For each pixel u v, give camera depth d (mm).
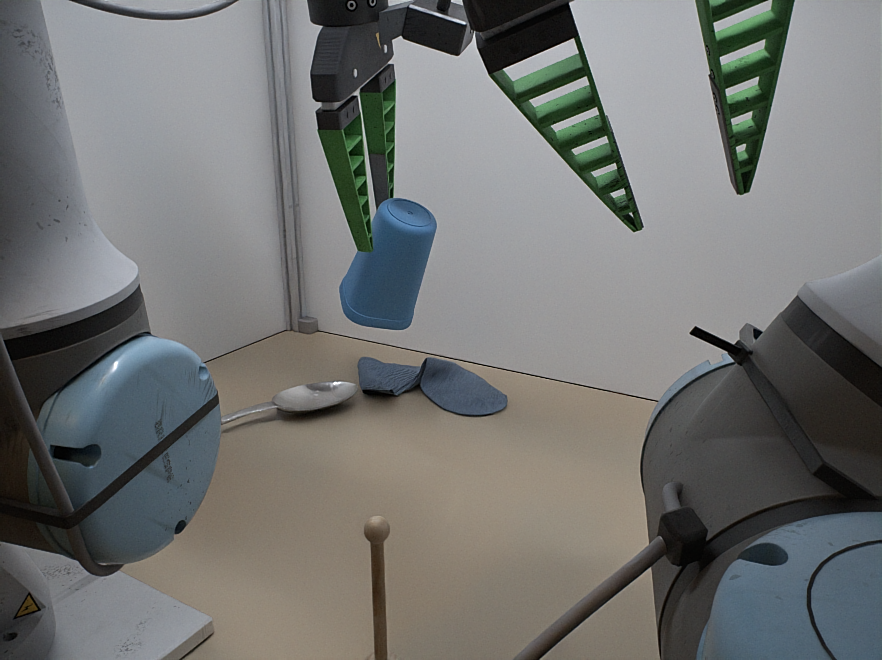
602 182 357
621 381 746
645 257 698
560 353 774
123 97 700
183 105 760
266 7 826
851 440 190
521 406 721
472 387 761
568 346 767
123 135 706
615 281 721
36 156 246
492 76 306
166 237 768
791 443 200
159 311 775
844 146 589
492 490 572
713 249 664
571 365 771
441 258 819
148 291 759
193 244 800
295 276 920
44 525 256
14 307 244
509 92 312
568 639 418
